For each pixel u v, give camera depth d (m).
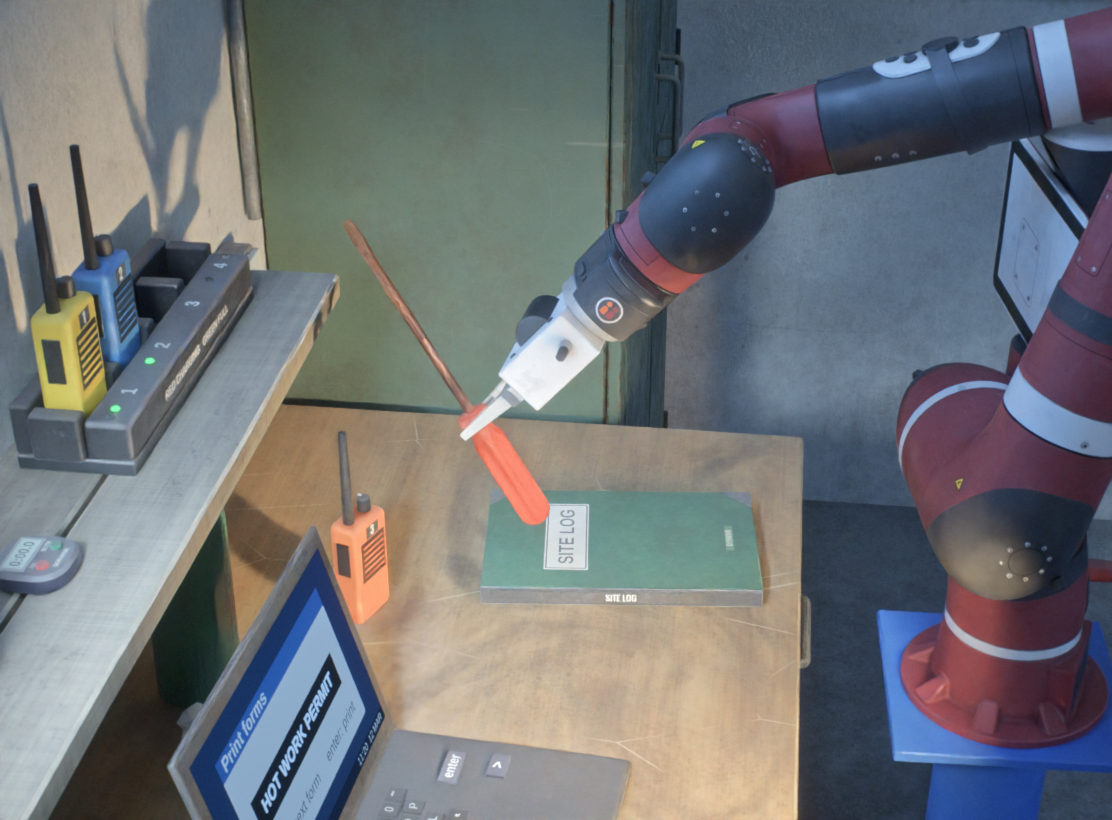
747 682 1.731
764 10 2.968
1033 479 1.394
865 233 3.145
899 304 3.205
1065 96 1.433
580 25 1.968
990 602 1.687
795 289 3.217
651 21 2.287
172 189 1.820
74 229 1.570
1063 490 1.392
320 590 1.530
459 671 1.746
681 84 2.495
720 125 1.474
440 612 1.834
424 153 2.069
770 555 1.927
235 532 1.968
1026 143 1.598
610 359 2.176
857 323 3.235
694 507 1.977
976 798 1.809
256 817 1.363
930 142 1.478
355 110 2.053
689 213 1.396
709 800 1.581
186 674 1.664
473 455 2.117
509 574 1.860
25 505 1.365
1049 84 1.431
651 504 1.982
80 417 1.380
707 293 3.244
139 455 1.406
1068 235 1.473
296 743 1.444
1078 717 1.735
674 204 1.400
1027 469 1.394
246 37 2.029
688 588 1.839
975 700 1.737
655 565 1.875
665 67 2.626
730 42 3.003
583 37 1.974
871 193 3.106
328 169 2.095
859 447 3.365
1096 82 1.422
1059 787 2.704
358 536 1.759
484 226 2.106
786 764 1.624
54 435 1.381
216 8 1.924
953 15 2.931
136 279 1.599
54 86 1.507
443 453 2.121
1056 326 1.361
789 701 1.705
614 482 2.062
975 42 1.459
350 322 2.195
